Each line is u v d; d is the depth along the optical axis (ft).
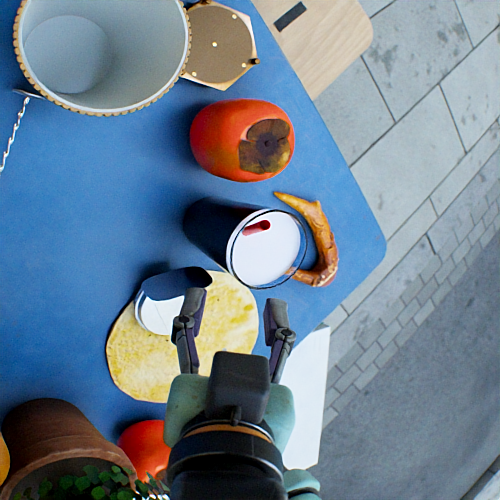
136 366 1.479
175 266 1.441
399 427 7.743
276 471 0.540
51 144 1.124
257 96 1.391
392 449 7.941
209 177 1.401
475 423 9.932
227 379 0.576
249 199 1.504
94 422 1.468
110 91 1.012
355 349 6.166
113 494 0.909
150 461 1.352
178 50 0.877
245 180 1.212
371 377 6.631
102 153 1.204
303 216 1.613
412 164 5.553
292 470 2.082
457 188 6.245
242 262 1.186
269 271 1.243
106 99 0.951
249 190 1.492
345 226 1.778
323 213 1.638
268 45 1.348
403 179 5.549
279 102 1.440
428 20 4.935
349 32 2.645
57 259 1.234
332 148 1.617
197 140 1.211
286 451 2.832
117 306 1.379
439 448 9.241
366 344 6.264
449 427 9.077
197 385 0.649
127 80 1.007
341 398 6.407
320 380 2.748
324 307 1.868
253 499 0.460
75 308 1.308
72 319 1.314
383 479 8.272
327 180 1.653
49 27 1.003
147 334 1.465
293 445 2.847
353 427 6.880
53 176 1.155
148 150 1.270
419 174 5.687
